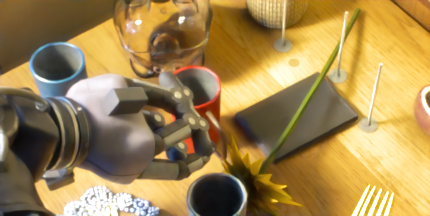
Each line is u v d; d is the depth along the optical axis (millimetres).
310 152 874
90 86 684
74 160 654
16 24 968
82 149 649
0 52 982
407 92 922
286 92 903
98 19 1051
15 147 611
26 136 605
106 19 1060
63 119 633
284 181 853
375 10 990
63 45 834
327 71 897
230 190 767
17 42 989
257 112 887
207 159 775
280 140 825
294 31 967
